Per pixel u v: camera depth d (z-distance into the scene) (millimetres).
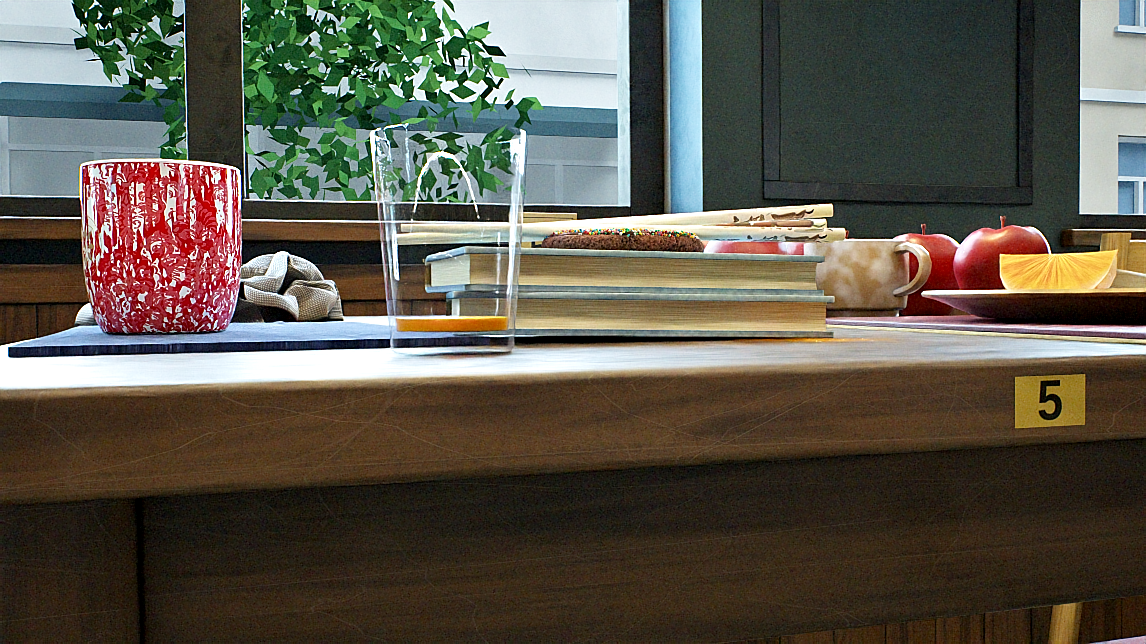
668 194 1806
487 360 394
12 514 323
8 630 323
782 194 1714
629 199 1808
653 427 346
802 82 1725
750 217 607
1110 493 463
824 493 422
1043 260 681
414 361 392
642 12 1802
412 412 323
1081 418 395
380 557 372
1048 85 1865
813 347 468
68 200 1551
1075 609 1706
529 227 588
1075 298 582
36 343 485
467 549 381
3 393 291
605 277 547
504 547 385
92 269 596
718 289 559
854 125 1755
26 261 1401
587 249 539
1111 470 463
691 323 548
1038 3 1855
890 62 1772
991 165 1835
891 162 1778
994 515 446
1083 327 535
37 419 293
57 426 295
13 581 324
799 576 420
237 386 309
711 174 1683
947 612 441
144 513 349
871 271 867
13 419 292
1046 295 586
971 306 651
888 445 373
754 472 413
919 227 1797
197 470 306
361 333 582
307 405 314
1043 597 454
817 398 364
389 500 372
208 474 307
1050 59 1865
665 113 1812
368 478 321
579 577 393
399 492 373
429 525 376
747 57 1696
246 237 1452
